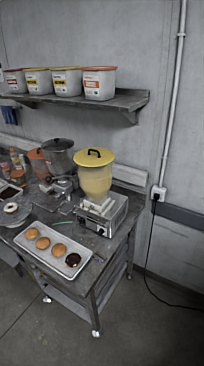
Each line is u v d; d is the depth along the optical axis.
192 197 1.139
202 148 0.967
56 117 1.385
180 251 1.417
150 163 1.170
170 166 1.113
